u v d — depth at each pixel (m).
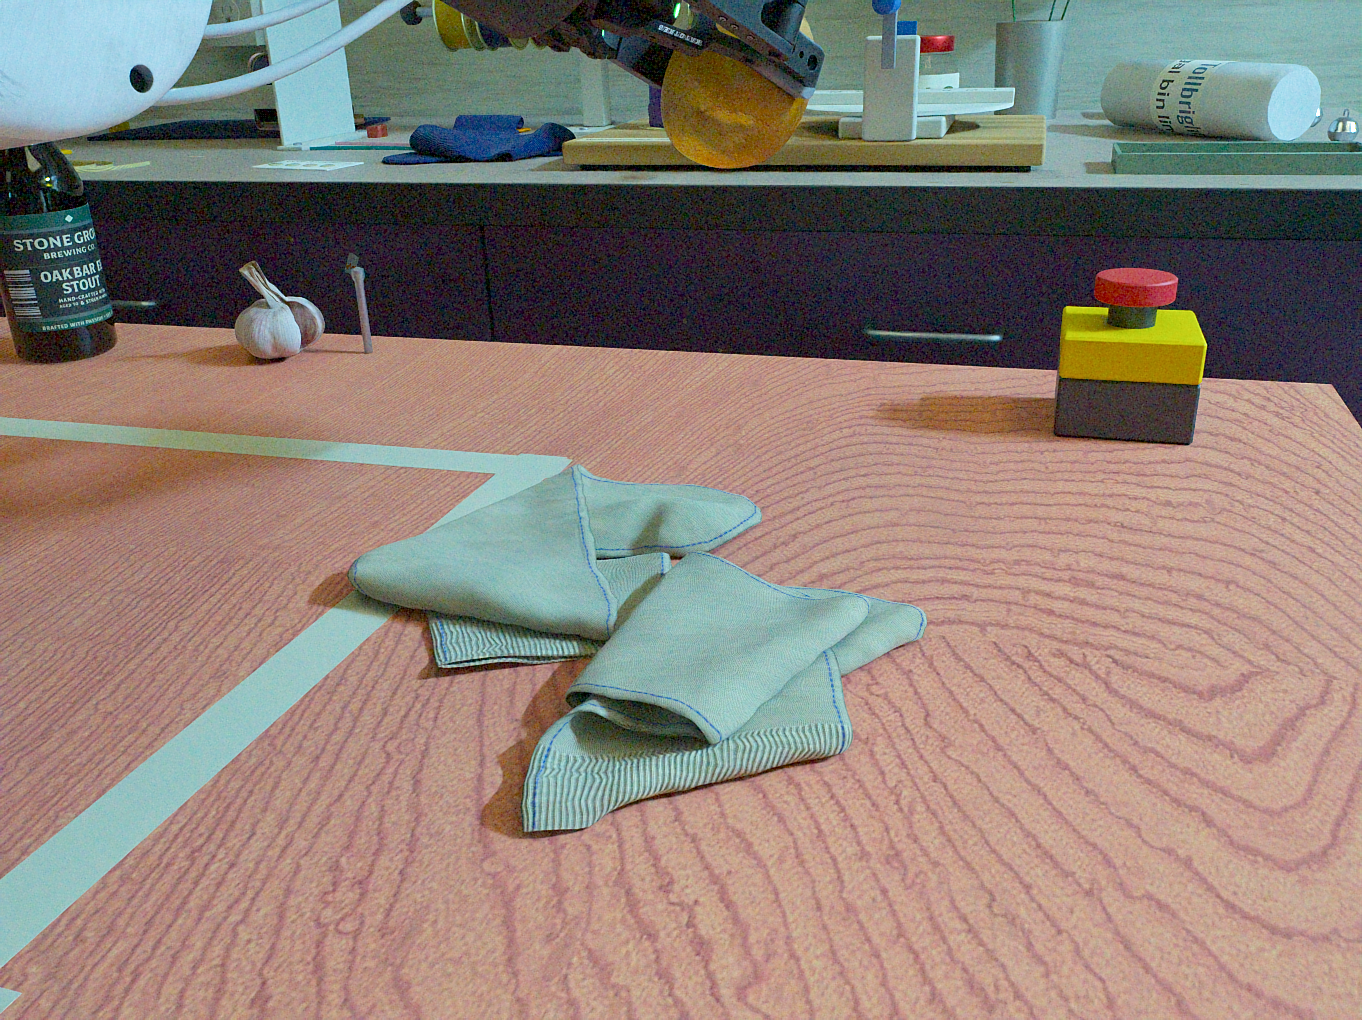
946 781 0.351
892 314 0.902
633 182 0.894
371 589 0.460
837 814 0.338
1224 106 0.986
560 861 0.323
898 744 0.369
